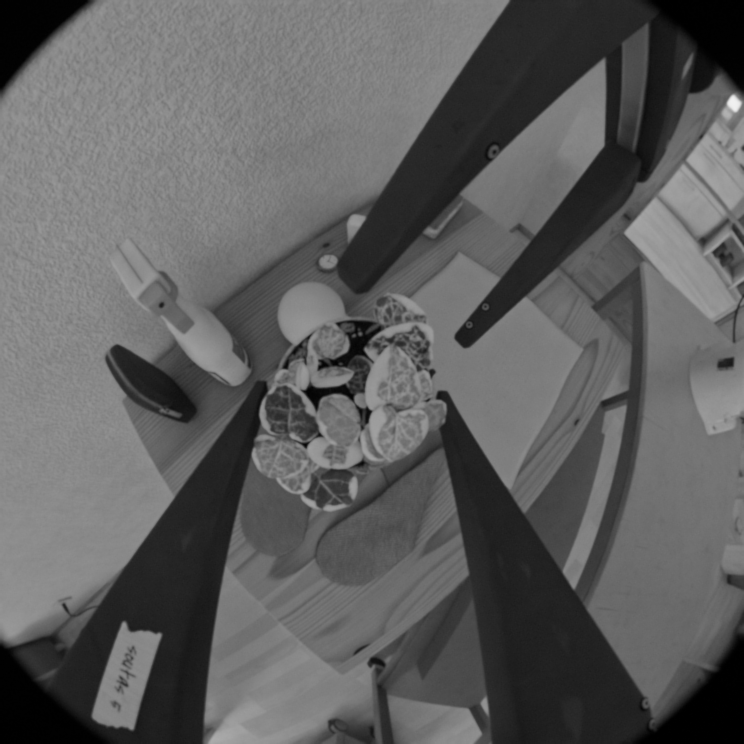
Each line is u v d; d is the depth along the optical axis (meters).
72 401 0.297
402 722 0.732
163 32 0.103
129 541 0.758
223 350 0.299
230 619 0.883
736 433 0.349
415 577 0.309
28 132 0.081
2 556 0.241
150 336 0.358
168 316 0.199
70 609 0.668
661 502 0.315
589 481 0.798
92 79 0.094
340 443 0.090
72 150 0.127
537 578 0.054
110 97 0.119
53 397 0.263
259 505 0.328
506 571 0.057
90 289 0.236
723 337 0.424
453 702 0.626
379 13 0.193
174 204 0.254
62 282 0.200
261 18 0.143
